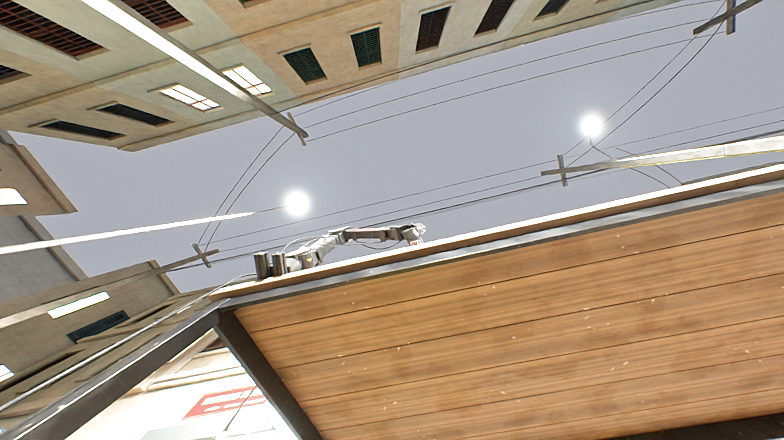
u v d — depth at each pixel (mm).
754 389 444
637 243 359
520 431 481
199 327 316
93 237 2541
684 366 429
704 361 425
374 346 419
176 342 283
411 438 488
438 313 398
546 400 455
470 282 380
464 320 402
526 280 378
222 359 4450
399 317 400
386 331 409
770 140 2917
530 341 414
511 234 355
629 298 387
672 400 454
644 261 368
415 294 387
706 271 372
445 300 390
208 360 4535
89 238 2508
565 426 476
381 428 480
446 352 422
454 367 432
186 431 2948
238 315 401
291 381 444
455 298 389
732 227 351
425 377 439
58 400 200
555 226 351
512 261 369
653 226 351
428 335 411
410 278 378
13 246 2012
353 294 388
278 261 404
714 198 312
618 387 445
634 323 402
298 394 454
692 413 464
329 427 480
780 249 361
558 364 429
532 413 466
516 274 375
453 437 487
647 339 414
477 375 437
